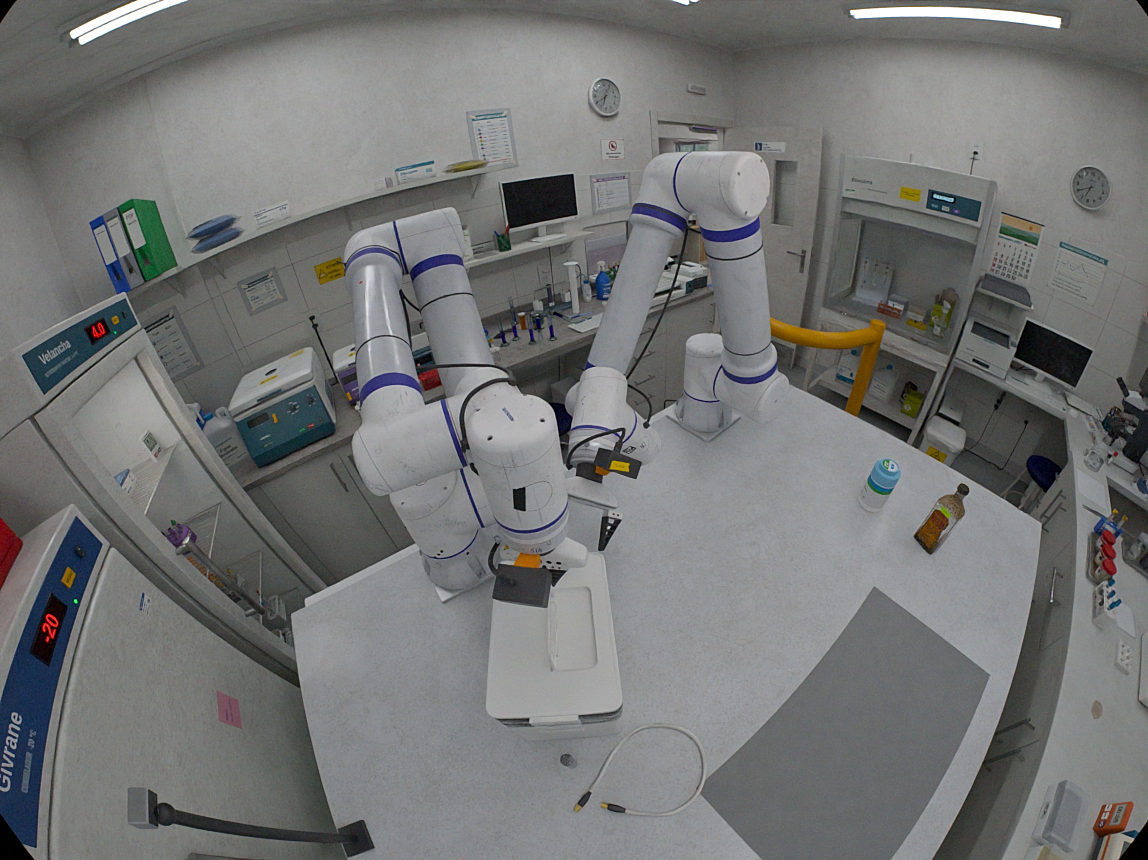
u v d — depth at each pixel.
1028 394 1.377
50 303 0.691
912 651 0.571
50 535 0.282
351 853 0.371
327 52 1.126
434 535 0.762
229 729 0.482
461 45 1.437
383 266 0.701
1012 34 0.692
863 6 1.075
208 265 1.277
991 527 0.737
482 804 0.482
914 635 0.597
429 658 0.729
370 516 1.752
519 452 0.374
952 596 0.633
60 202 0.653
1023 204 1.212
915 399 2.138
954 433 1.769
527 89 1.748
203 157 1.043
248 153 1.166
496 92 1.673
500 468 0.384
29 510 0.324
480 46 1.486
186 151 0.978
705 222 0.698
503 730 0.600
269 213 1.224
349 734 0.575
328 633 0.771
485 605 0.836
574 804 0.480
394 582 0.898
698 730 0.565
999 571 0.631
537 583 0.443
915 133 1.584
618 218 2.516
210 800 0.311
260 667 0.730
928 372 2.231
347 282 0.697
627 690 0.650
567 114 1.949
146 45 0.542
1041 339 1.322
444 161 1.732
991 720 0.385
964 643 0.537
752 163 0.577
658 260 0.789
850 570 0.771
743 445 1.188
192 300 1.288
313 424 1.429
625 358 0.870
